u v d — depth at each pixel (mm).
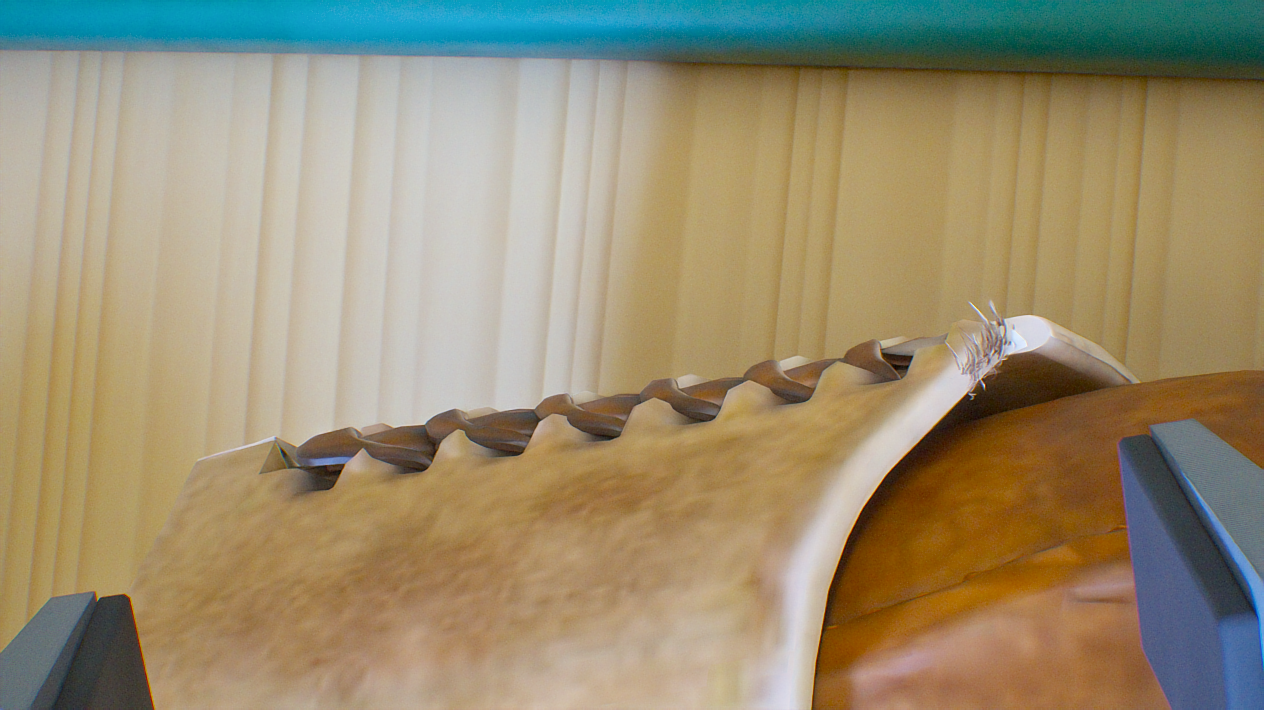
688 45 328
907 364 254
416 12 340
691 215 337
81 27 359
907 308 326
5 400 371
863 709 227
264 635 250
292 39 348
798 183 332
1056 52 312
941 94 327
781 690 224
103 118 369
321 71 358
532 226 345
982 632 226
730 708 225
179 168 364
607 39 332
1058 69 315
